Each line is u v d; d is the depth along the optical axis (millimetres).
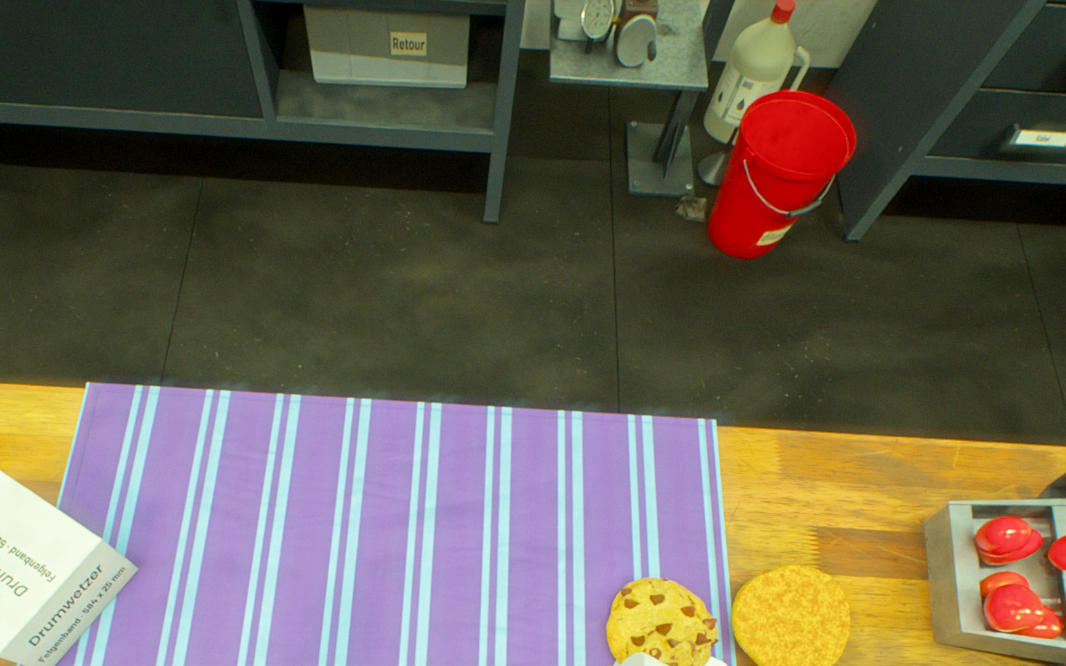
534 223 1588
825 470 441
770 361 1485
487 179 1626
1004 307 1546
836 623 381
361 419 444
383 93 1396
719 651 401
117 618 399
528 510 426
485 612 405
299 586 408
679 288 1540
